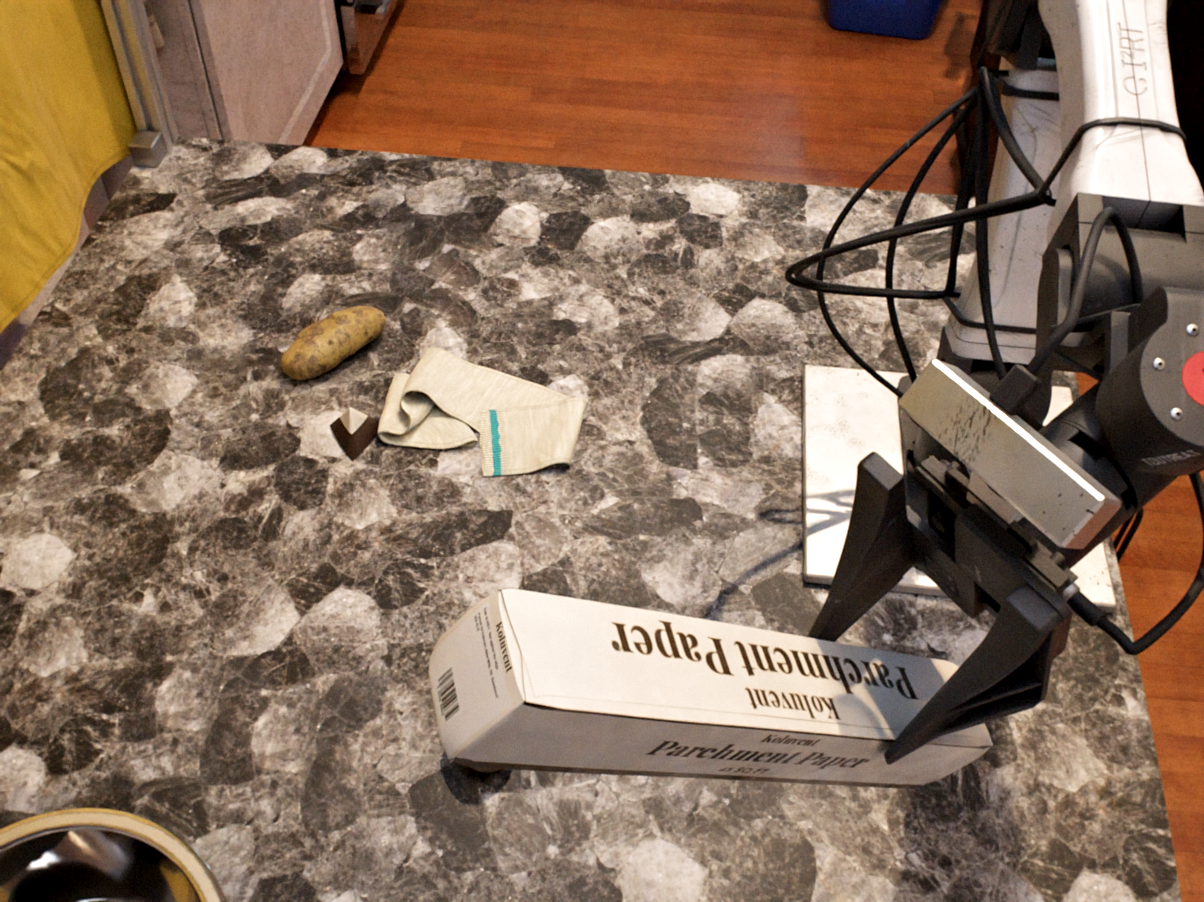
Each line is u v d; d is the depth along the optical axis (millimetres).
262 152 1261
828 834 757
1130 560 1804
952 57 2801
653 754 491
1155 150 581
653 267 1139
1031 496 458
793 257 1151
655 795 774
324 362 1015
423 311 1092
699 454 976
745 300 1108
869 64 2774
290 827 757
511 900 727
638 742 476
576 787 777
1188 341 476
